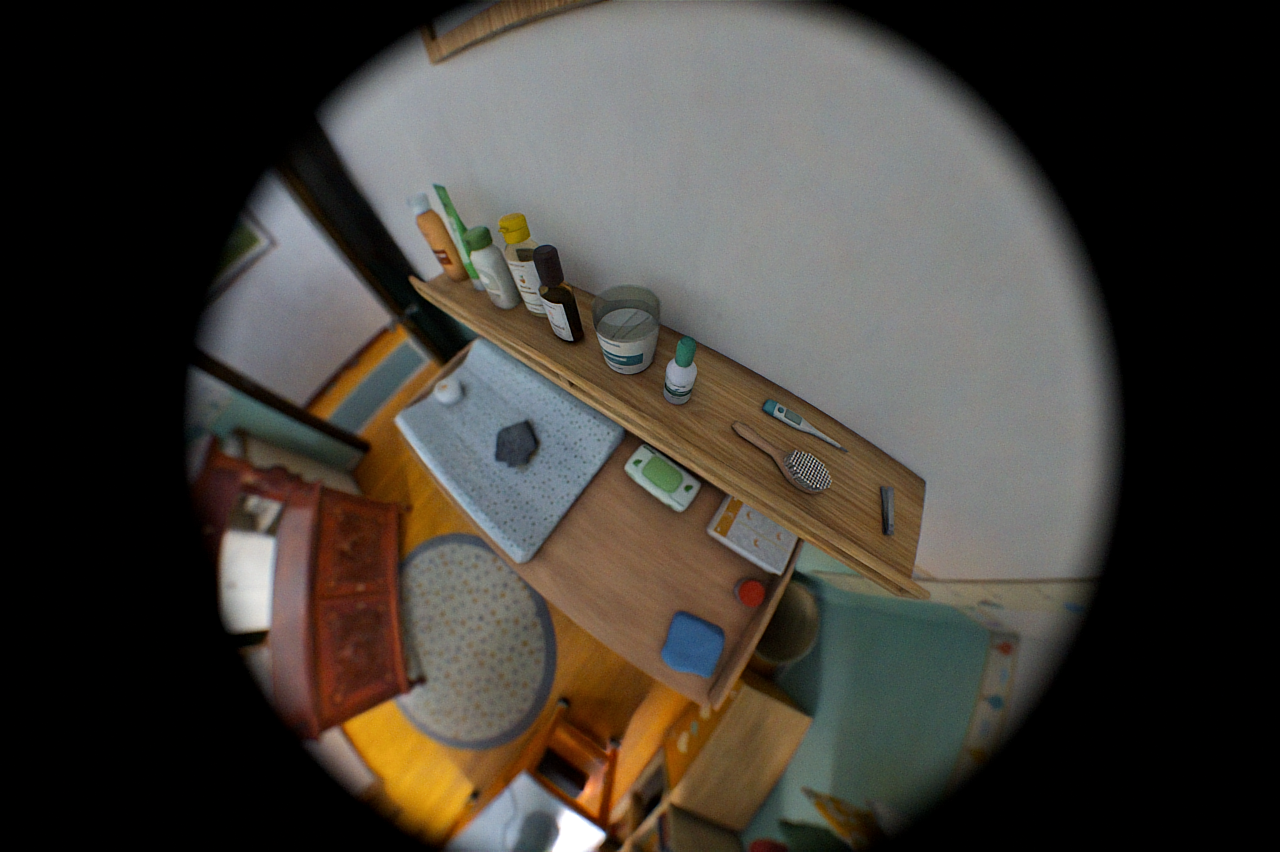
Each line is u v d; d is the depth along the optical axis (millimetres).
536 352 294
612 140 181
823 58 73
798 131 115
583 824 445
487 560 1334
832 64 73
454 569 1290
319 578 681
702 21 79
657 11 80
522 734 922
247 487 567
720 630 530
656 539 629
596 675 1108
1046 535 170
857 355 224
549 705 1013
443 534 1375
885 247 141
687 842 429
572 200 262
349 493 978
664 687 1093
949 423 200
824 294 202
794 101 101
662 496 622
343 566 821
